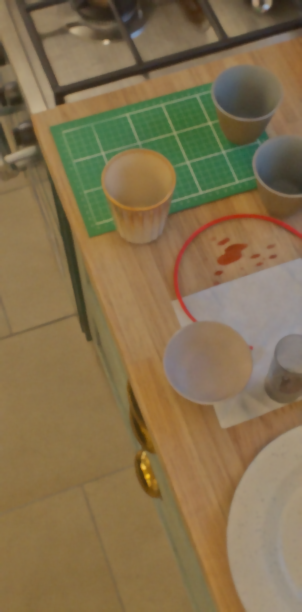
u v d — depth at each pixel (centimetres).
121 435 183.4
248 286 97.7
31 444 182.4
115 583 169.9
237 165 105.0
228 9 122.7
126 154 94.3
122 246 100.1
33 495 177.5
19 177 213.3
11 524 174.8
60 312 196.6
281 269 98.7
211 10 117.4
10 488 178.1
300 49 113.9
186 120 108.0
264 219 101.6
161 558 172.0
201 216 102.0
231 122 100.2
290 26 116.5
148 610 167.5
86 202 102.4
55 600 168.2
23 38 120.0
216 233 101.0
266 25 121.4
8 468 180.1
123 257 99.4
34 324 195.1
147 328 95.4
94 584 169.6
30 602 168.0
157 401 91.5
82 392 187.8
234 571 81.4
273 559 83.0
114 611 167.4
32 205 209.6
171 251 99.8
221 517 86.0
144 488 137.8
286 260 99.4
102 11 119.1
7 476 179.3
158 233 99.2
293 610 80.4
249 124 99.7
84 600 168.3
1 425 184.3
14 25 119.6
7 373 189.7
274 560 83.1
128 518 175.5
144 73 113.9
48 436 183.2
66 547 172.8
